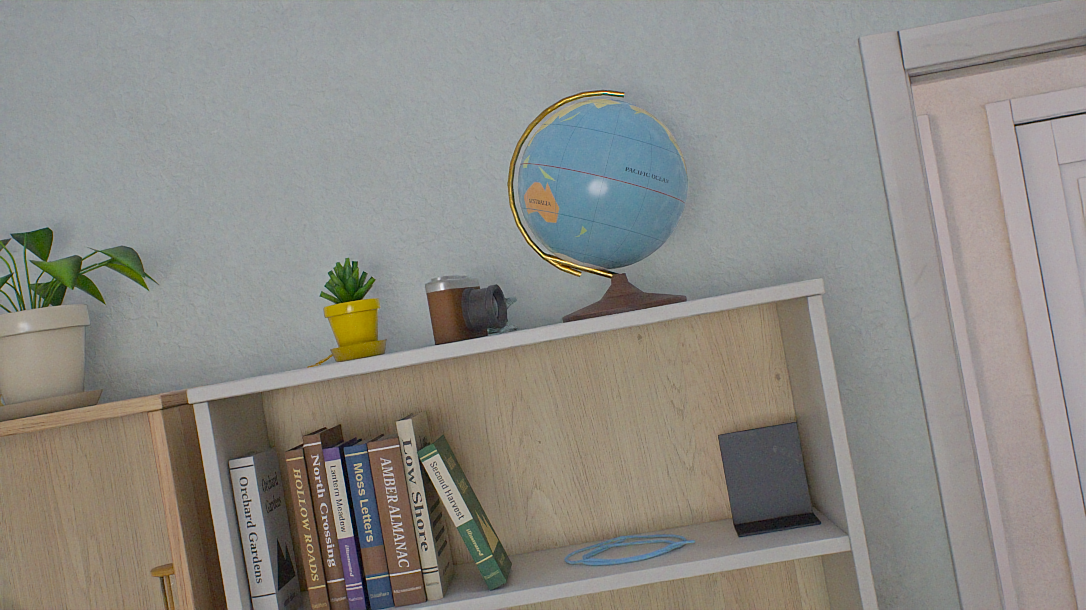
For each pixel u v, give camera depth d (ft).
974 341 11.427
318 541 6.009
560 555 6.557
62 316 6.275
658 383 6.794
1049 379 11.359
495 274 6.902
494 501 6.818
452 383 6.830
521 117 6.903
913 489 6.822
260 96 6.949
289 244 6.939
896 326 6.831
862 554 5.804
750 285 6.857
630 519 6.794
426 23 6.923
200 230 6.955
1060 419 11.353
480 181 6.908
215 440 5.926
